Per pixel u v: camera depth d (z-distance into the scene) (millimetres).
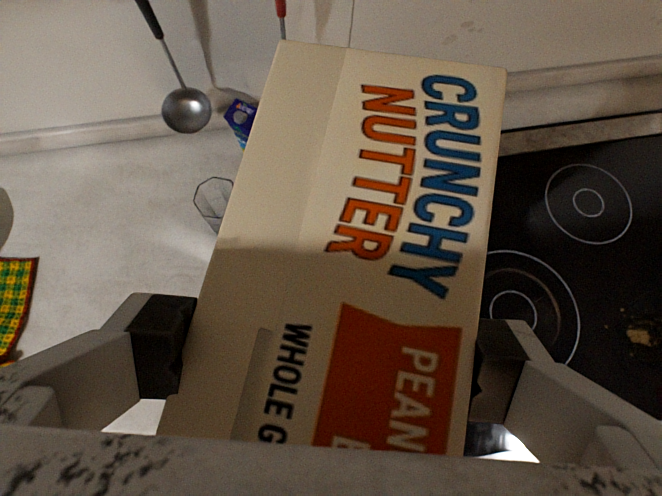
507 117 781
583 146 762
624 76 809
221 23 553
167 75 624
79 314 643
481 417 91
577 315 665
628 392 632
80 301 649
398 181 101
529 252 695
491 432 608
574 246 701
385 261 95
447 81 109
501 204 720
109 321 85
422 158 103
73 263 667
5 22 500
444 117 106
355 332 91
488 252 693
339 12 568
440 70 110
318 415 86
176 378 88
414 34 630
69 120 681
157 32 494
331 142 105
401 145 104
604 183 740
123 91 640
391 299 93
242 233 100
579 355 646
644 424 69
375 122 106
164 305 92
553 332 656
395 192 100
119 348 81
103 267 667
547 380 80
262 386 89
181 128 622
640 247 705
